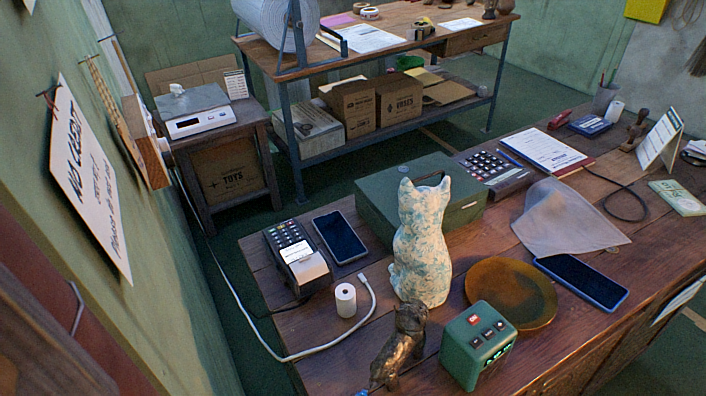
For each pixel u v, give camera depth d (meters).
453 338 0.581
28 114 0.329
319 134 2.139
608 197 0.955
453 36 2.160
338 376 0.651
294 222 0.890
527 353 0.664
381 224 0.847
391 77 2.435
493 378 0.635
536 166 1.065
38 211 0.272
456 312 0.733
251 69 2.996
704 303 1.675
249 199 2.149
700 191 0.954
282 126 2.256
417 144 2.759
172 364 0.493
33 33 0.450
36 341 0.171
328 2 3.001
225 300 1.821
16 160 0.269
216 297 1.837
